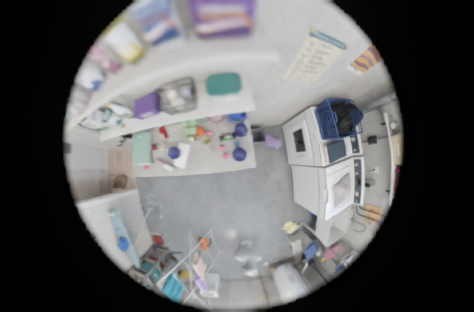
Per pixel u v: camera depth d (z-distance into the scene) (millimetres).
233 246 1585
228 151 978
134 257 713
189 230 1631
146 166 919
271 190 1773
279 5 185
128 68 219
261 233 1635
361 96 768
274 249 1557
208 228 1650
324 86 705
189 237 1602
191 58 214
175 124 1015
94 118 378
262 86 735
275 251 1546
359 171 819
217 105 566
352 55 307
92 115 358
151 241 1492
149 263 956
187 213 1692
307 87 744
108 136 537
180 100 497
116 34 98
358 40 193
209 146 982
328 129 849
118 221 819
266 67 540
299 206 1714
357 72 427
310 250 1059
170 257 1406
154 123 551
